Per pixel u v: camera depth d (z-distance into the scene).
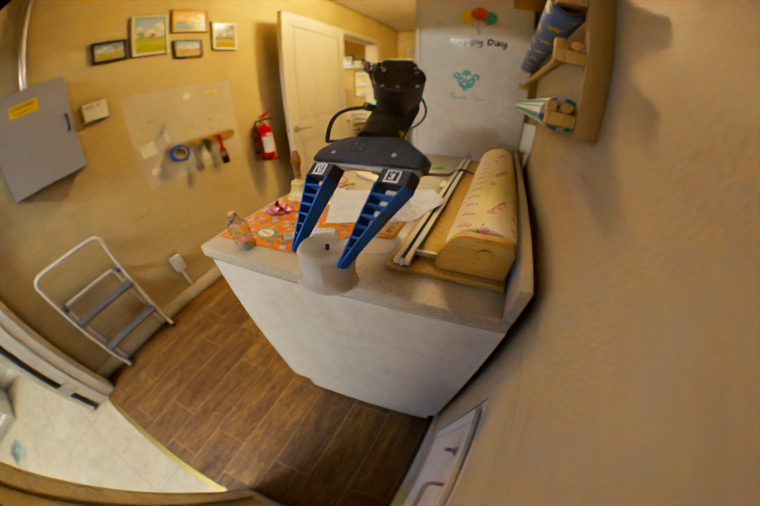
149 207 1.103
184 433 0.789
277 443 0.830
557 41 0.166
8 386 0.522
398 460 0.793
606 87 0.182
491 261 0.405
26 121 0.309
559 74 0.395
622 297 0.144
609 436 0.089
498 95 0.890
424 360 0.534
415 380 0.640
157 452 0.666
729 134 0.050
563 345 0.212
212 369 1.110
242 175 1.647
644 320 0.112
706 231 0.075
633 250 0.144
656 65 0.090
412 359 0.549
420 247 0.505
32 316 0.553
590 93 0.195
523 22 0.605
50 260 0.645
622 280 0.150
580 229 0.257
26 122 0.311
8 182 0.344
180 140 1.120
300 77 1.523
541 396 0.204
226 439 0.809
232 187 1.605
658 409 0.068
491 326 0.382
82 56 0.376
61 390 0.578
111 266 0.967
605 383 0.123
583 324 0.189
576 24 0.166
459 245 0.405
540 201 0.501
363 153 0.309
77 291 0.794
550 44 0.283
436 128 1.093
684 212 0.094
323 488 0.673
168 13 0.557
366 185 0.807
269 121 1.656
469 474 0.247
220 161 1.435
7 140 0.268
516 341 0.378
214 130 1.292
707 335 0.061
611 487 0.057
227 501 0.426
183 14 0.626
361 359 0.646
